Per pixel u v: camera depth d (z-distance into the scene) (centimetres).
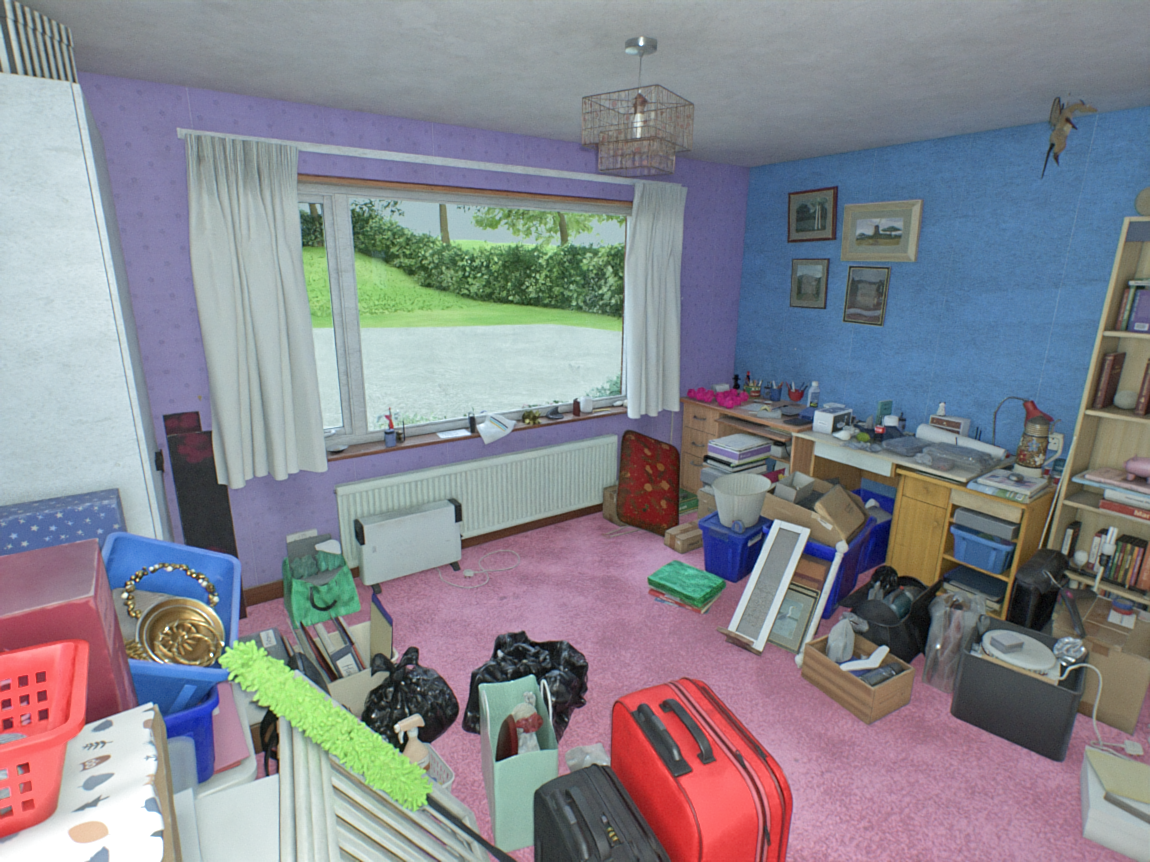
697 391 433.4
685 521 413.3
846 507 308.7
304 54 207.9
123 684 113.7
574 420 394.0
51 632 98.2
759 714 236.6
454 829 172.7
